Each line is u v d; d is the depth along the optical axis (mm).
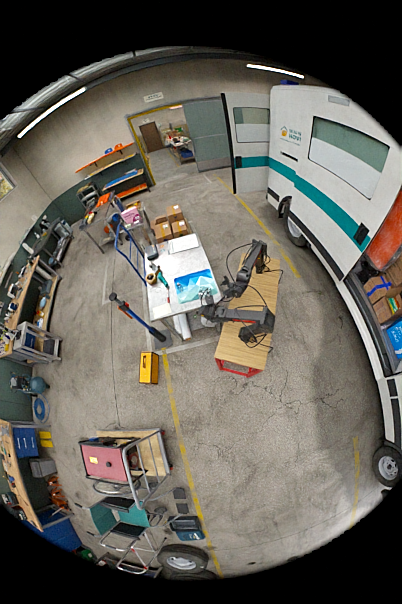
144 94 1765
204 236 2880
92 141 2638
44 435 1822
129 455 1311
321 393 1495
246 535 806
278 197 2175
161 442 1505
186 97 2026
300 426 1408
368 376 1350
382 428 945
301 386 1603
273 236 2580
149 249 1691
